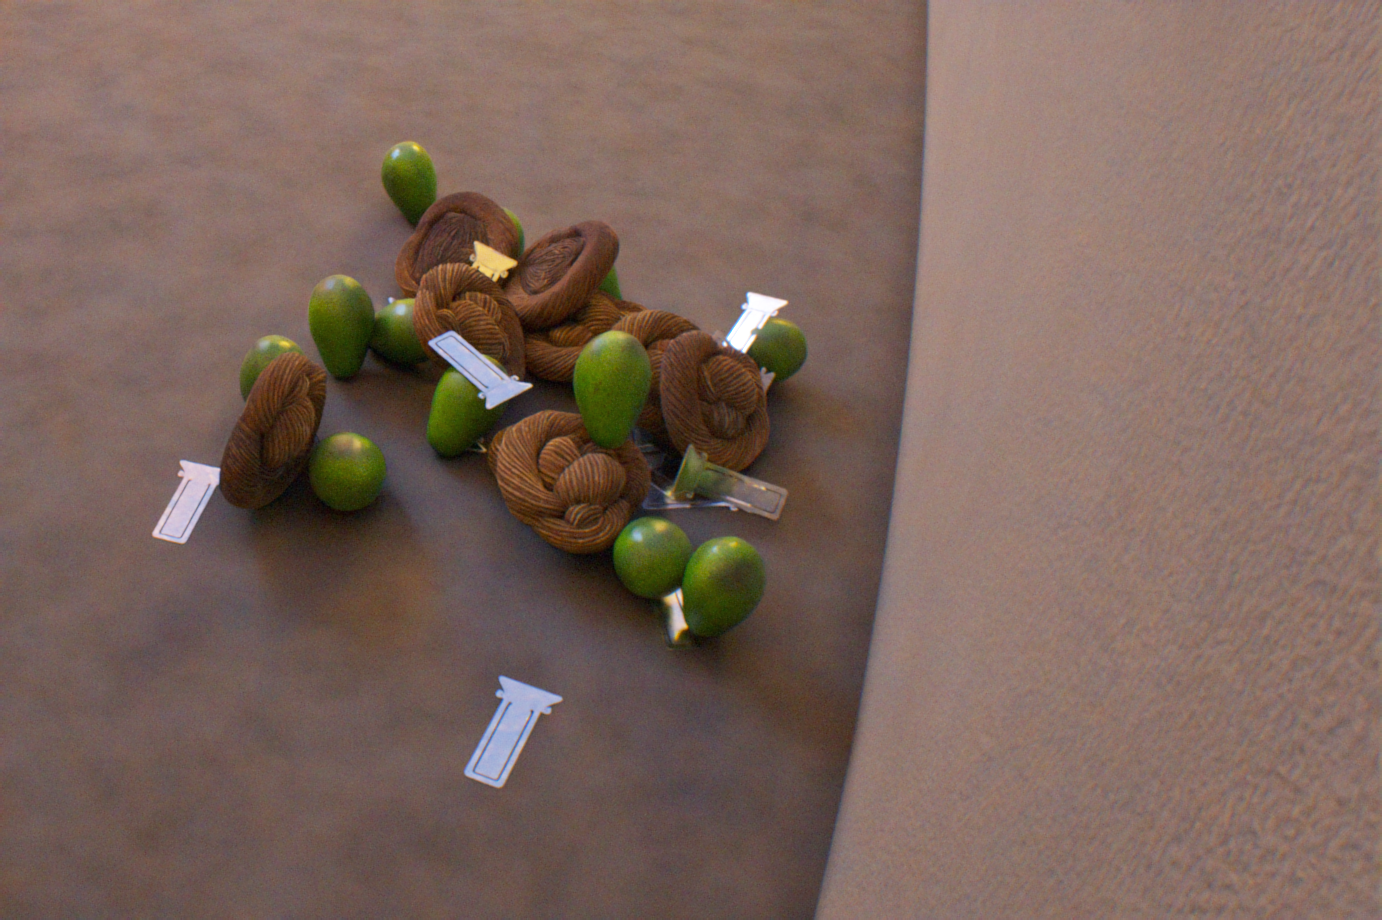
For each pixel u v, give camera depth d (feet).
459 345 4.017
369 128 5.867
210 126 5.847
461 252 4.601
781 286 4.839
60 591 3.473
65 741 3.046
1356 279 0.930
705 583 3.176
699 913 2.627
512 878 2.731
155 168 5.503
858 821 2.530
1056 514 1.752
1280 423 1.012
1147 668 1.172
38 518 3.712
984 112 3.830
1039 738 1.471
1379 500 0.812
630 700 3.171
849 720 3.079
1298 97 1.137
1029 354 2.284
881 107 6.325
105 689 3.191
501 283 4.532
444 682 3.231
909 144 5.968
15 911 2.633
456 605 3.460
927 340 4.018
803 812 2.845
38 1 7.147
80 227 5.085
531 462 3.596
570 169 5.591
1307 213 1.058
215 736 3.077
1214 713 0.977
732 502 3.767
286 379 3.570
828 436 4.072
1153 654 1.167
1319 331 0.976
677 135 5.918
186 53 6.542
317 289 4.271
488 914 2.652
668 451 4.010
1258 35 1.290
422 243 4.723
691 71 6.572
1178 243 1.458
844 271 4.945
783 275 4.907
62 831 2.823
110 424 4.080
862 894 2.195
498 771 2.987
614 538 3.508
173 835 2.828
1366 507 0.827
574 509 3.502
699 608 3.210
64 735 3.062
